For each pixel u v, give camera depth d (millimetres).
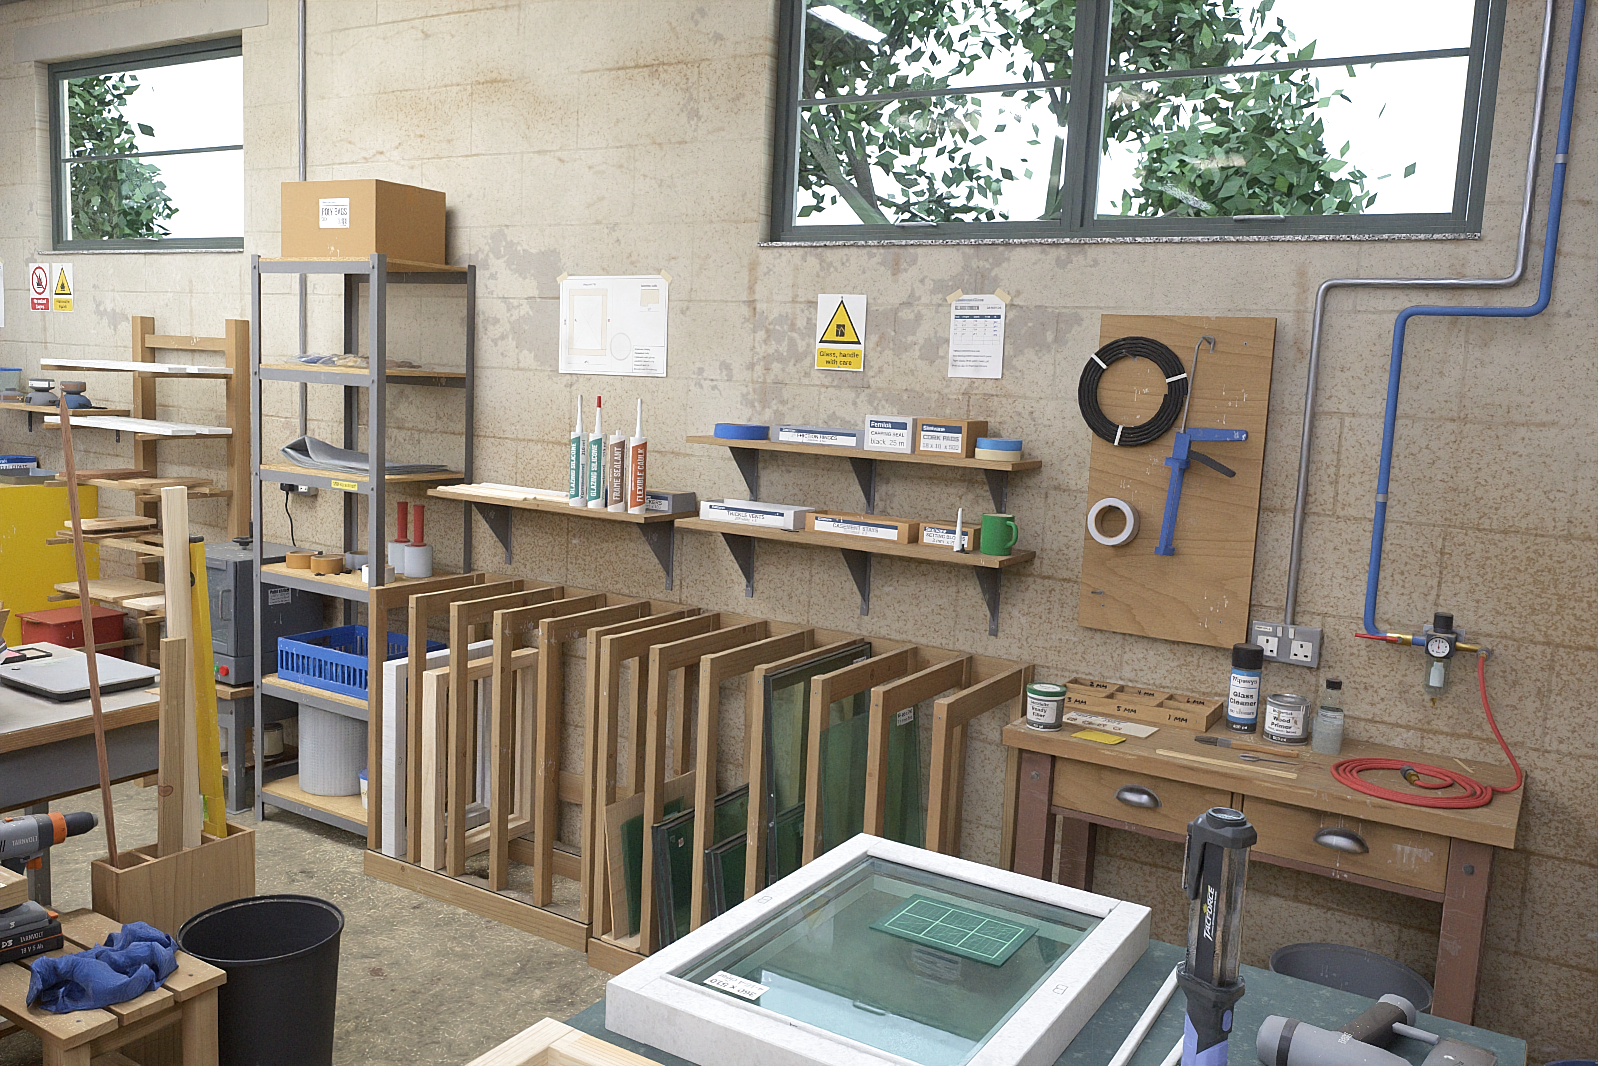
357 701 4089
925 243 3322
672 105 3716
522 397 4120
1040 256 3175
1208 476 2968
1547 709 2682
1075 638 3211
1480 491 2713
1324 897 2949
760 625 3645
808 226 3590
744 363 3661
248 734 4996
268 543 4705
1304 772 2615
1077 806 2829
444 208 4167
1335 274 2825
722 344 3696
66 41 5270
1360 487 2835
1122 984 1635
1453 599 2757
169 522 2607
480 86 4101
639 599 3908
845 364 3485
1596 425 2594
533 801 4174
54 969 2192
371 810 3960
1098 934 1646
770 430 3634
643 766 3950
